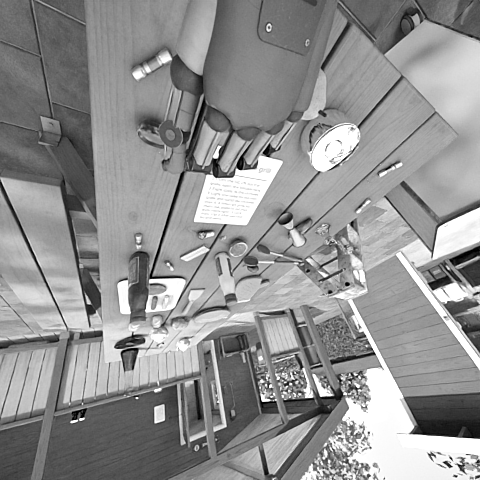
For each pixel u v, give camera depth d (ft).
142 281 1.758
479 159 2.010
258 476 10.400
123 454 13.414
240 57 0.335
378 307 11.879
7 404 7.682
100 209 1.420
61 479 11.821
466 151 2.088
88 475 12.326
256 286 3.222
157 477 13.530
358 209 2.153
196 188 1.464
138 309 1.684
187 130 0.464
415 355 10.285
